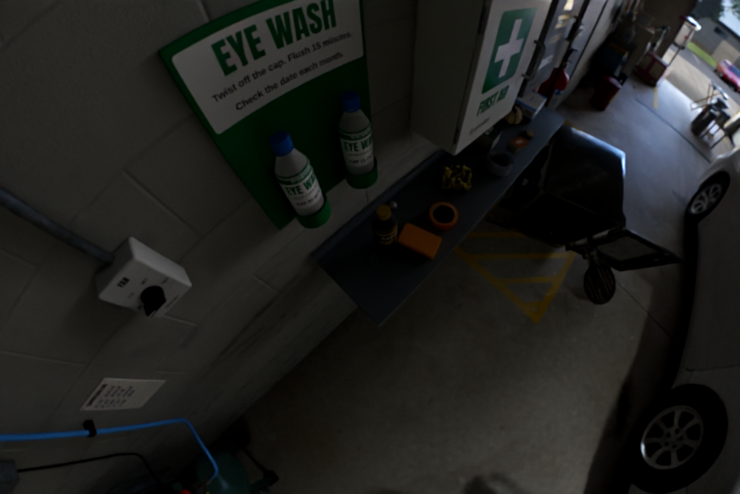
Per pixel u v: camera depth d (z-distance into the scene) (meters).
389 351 1.455
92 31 0.104
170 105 0.227
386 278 0.750
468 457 1.171
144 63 0.170
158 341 0.439
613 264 1.535
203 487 0.552
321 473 1.136
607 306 1.522
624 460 1.031
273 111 0.348
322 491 1.087
